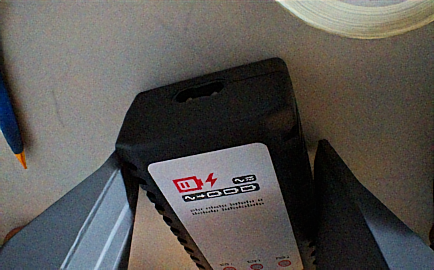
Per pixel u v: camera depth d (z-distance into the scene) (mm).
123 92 128
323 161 123
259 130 91
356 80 116
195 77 118
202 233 124
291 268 136
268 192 107
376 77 114
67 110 135
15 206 184
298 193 109
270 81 99
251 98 96
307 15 76
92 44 115
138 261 208
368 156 138
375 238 84
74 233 82
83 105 133
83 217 87
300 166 105
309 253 130
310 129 132
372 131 129
